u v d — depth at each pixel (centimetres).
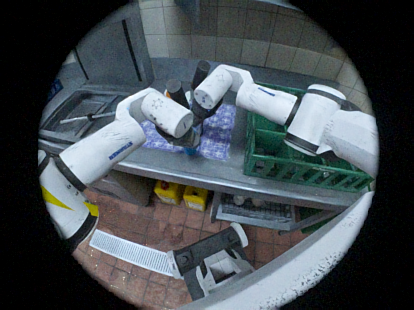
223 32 76.2
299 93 72.6
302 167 47.6
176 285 99.5
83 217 17.9
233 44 80.2
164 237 120.3
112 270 102.2
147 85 99.4
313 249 6.6
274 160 47.4
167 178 58.8
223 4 65.0
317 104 25.2
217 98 37.4
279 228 104.6
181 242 118.5
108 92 97.0
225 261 53.4
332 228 7.4
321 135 26.1
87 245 111.5
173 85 30.6
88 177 20.3
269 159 47.5
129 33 73.0
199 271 56.2
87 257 105.3
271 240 119.4
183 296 95.0
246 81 35.0
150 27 79.5
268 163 49.4
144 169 57.2
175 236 121.2
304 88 88.8
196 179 54.9
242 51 82.3
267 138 57.6
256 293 5.5
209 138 69.8
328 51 69.5
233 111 82.3
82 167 19.5
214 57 88.3
